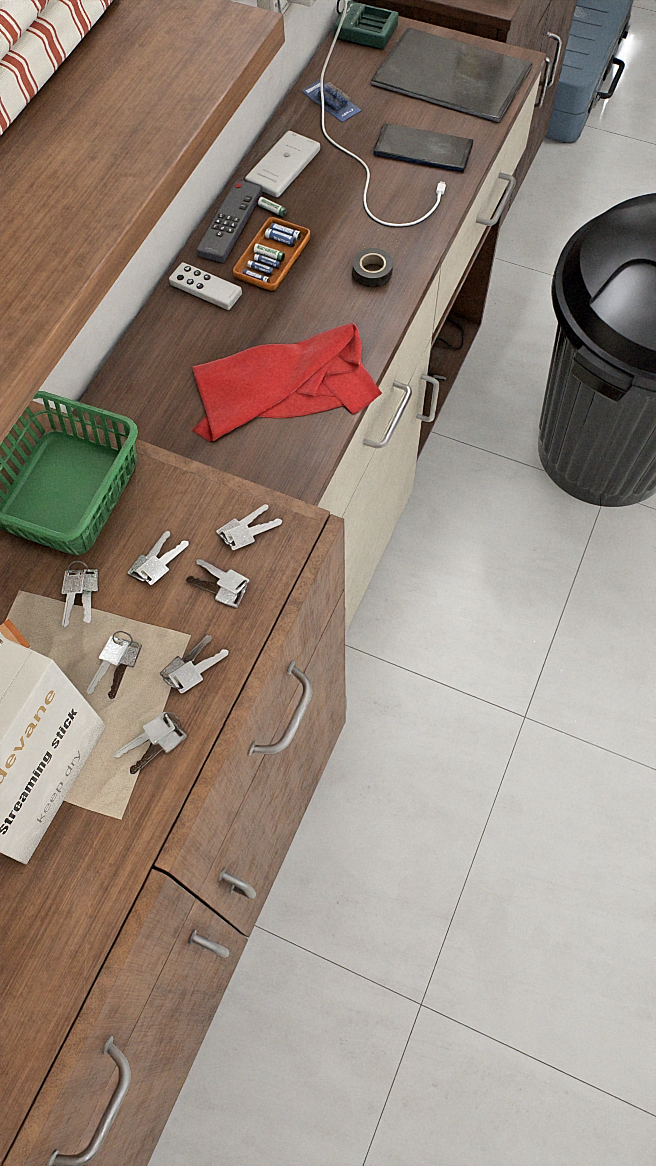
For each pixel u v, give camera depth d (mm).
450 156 1505
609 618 1996
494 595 2025
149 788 948
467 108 1556
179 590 1047
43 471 1119
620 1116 1588
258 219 1464
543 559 2062
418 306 1395
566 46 2332
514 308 2382
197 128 504
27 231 472
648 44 2831
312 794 1757
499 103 1559
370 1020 1661
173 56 531
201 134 506
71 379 1302
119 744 969
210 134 516
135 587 1050
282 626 1028
